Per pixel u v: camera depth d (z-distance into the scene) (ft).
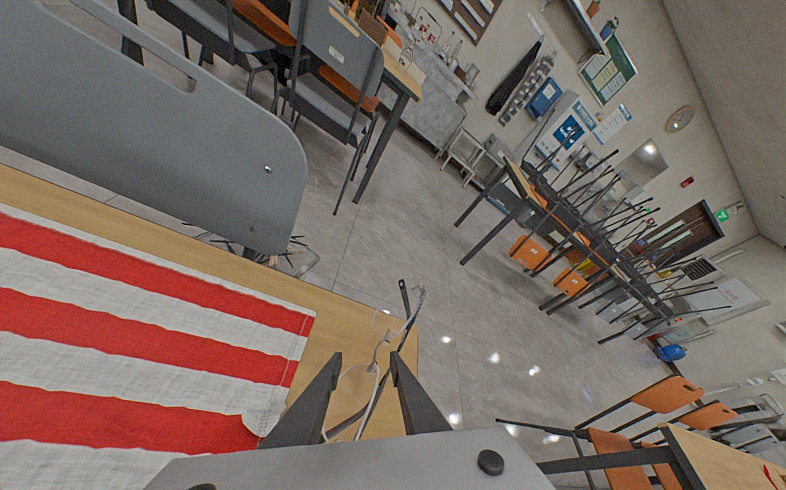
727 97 9.458
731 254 16.473
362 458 0.178
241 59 3.548
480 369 4.965
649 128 11.432
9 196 0.525
